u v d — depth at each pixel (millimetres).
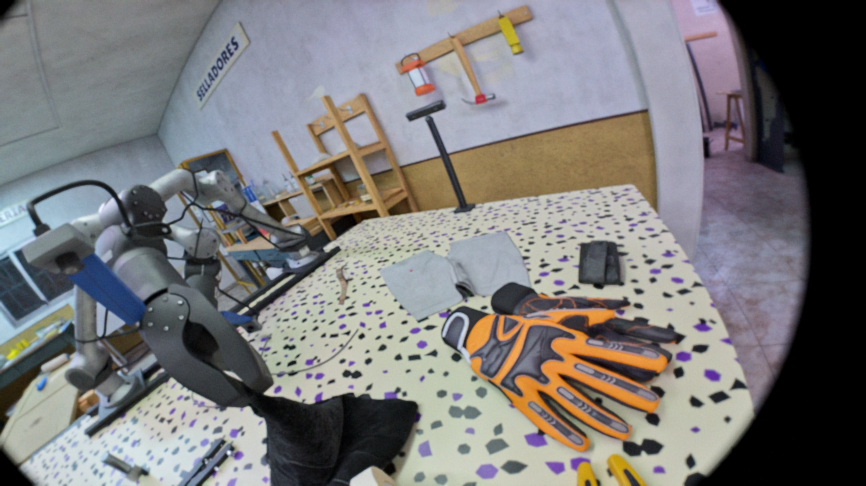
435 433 219
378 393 297
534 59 722
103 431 322
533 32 666
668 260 278
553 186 945
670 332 177
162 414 352
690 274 236
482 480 156
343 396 282
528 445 170
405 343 371
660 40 441
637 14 435
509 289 337
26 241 1768
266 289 774
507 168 1017
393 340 387
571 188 906
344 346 409
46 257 106
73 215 2163
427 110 695
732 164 1414
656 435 119
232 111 1779
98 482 202
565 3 550
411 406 246
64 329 1636
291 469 168
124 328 2434
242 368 171
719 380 120
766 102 927
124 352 2371
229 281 3540
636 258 318
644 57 501
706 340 158
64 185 142
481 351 263
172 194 363
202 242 454
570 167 867
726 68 1751
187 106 2108
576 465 134
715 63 1827
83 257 137
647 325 200
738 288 664
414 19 839
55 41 771
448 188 1228
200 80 1763
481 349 265
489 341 267
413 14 827
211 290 440
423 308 434
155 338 167
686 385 138
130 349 2431
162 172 2972
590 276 310
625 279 295
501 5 659
